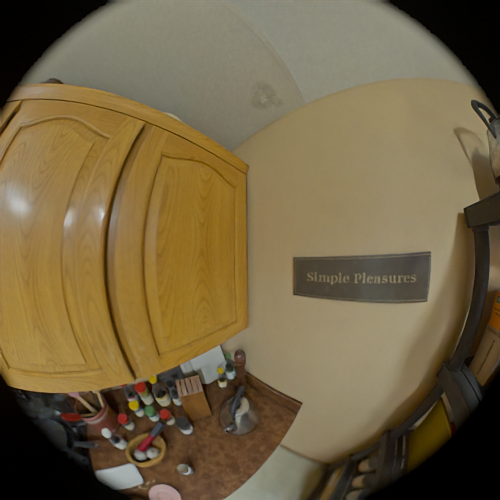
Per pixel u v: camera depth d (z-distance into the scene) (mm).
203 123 421
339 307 255
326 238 299
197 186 314
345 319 237
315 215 322
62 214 66
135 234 190
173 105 281
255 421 180
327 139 275
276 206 418
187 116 360
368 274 204
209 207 347
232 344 546
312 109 289
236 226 437
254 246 480
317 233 318
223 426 159
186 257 283
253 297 468
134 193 184
